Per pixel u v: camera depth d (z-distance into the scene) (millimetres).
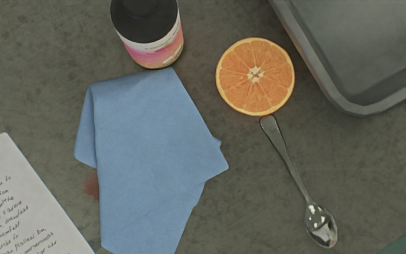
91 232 957
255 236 954
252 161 959
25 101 967
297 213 955
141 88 939
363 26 966
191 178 954
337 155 959
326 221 951
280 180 958
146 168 954
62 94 967
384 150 958
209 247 954
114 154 949
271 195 957
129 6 759
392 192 955
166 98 940
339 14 967
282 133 961
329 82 889
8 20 973
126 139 947
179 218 954
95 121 941
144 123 947
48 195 959
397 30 965
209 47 968
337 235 943
